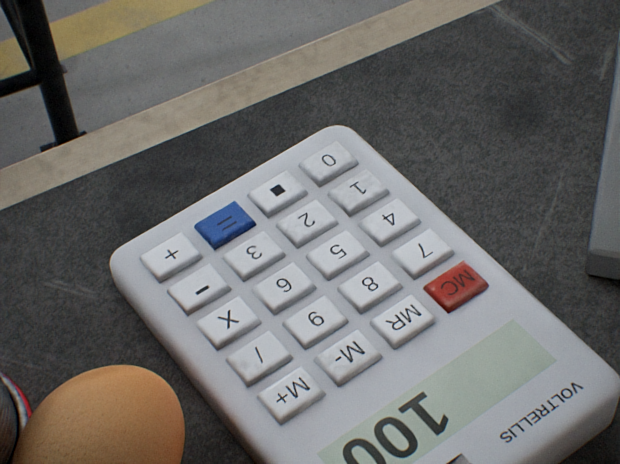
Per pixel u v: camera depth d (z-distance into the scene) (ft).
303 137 1.556
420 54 1.633
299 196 1.442
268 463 1.246
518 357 1.292
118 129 1.582
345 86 1.604
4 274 1.449
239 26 5.886
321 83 1.609
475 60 1.624
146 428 1.184
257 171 1.475
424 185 1.506
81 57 5.799
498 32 1.652
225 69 5.727
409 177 1.514
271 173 1.471
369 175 1.449
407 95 1.592
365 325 1.330
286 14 5.923
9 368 1.375
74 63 5.778
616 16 1.663
